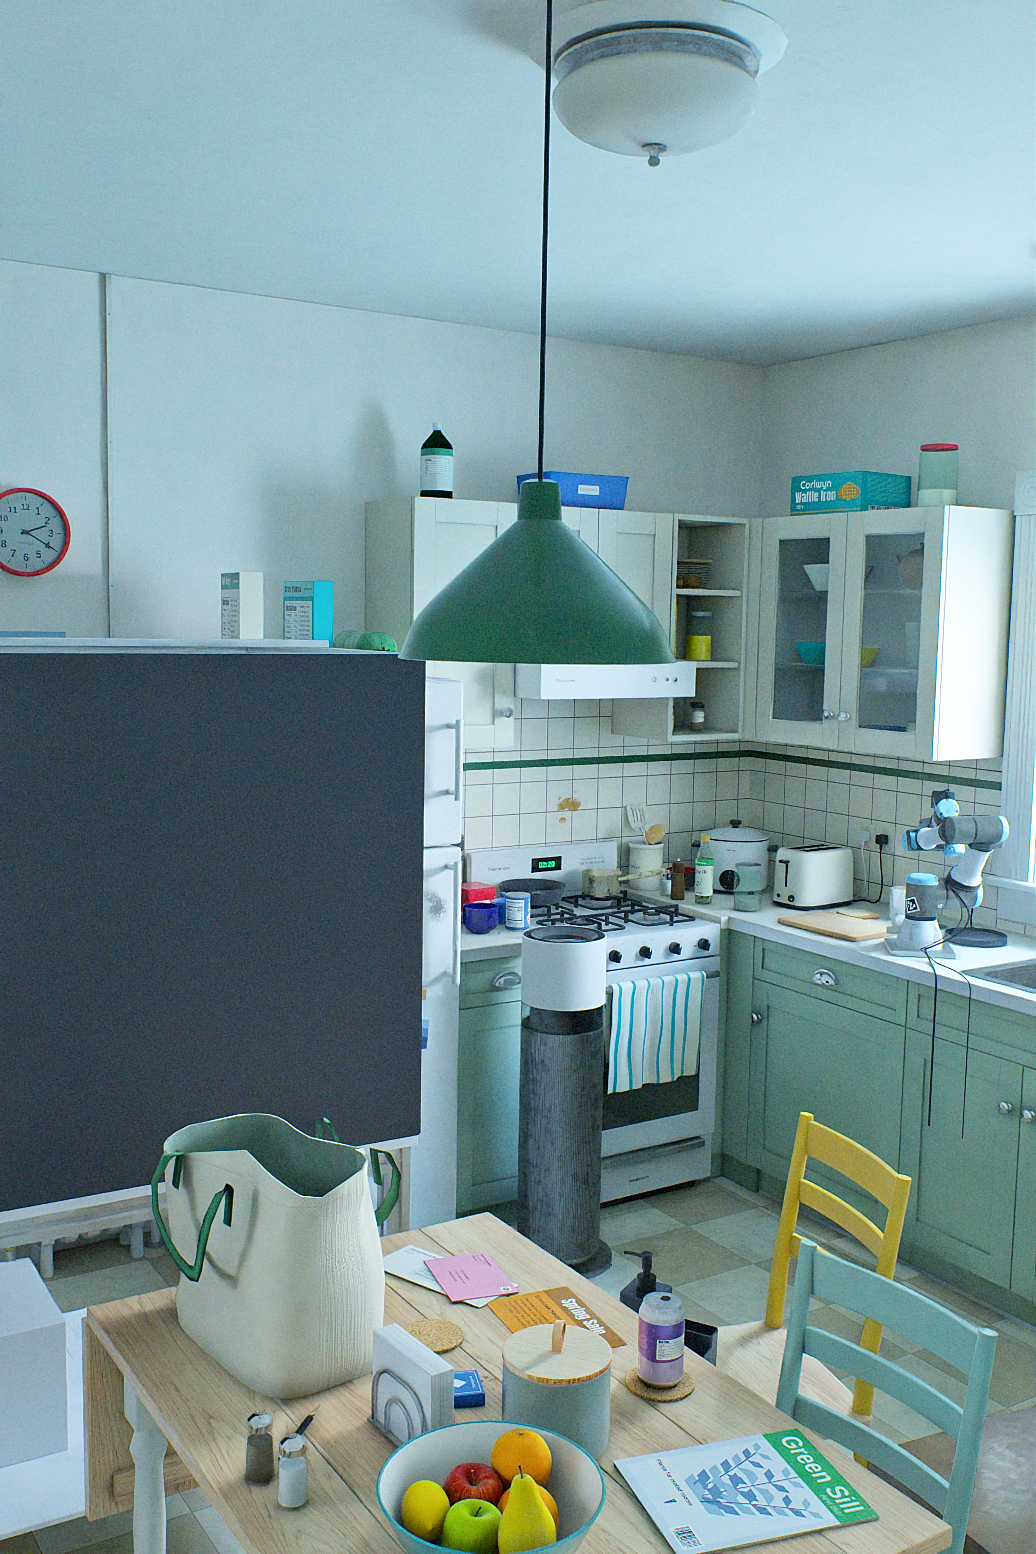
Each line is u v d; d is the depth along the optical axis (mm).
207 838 2525
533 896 4650
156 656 2447
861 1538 1747
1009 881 4409
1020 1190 3758
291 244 3663
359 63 2449
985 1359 1987
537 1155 4070
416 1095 2791
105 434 4052
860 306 4262
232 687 2520
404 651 1745
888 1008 4123
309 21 2278
